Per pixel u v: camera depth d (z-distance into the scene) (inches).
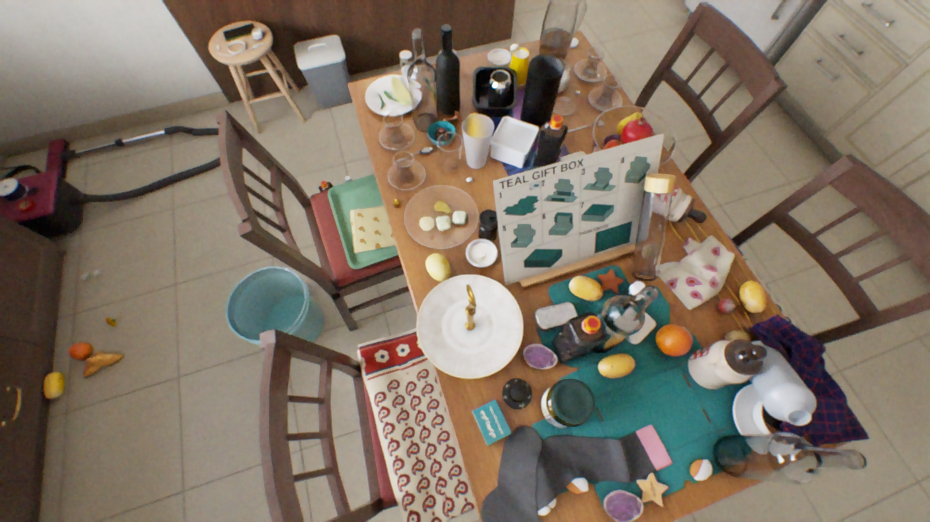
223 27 77.95
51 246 71.56
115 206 79.95
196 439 61.65
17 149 84.49
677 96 93.75
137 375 65.75
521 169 47.46
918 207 38.02
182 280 73.08
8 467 53.99
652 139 35.47
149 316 70.12
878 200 40.31
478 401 36.25
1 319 59.37
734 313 39.94
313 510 57.70
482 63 55.39
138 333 68.80
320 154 85.81
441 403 46.54
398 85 52.39
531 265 39.88
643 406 36.00
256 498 58.30
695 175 59.28
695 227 44.21
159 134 86.11
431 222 43.76
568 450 34.35
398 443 43.91
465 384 36.89
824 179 43.22
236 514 57.42
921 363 67.10
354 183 59.54
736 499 58.48
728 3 90.75
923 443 61.74
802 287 73.03
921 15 63.45
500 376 37.21
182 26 75.42
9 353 58.74
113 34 72.77
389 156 48.29
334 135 88.10
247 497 58.35
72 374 65.75
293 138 87.70
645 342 38.53
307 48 82.61
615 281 40.89
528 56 50.61
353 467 60.13
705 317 39.75
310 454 60.85
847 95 76.68
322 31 84.99
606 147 45.24
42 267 68.55
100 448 61.00
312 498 58.35
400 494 41.74
